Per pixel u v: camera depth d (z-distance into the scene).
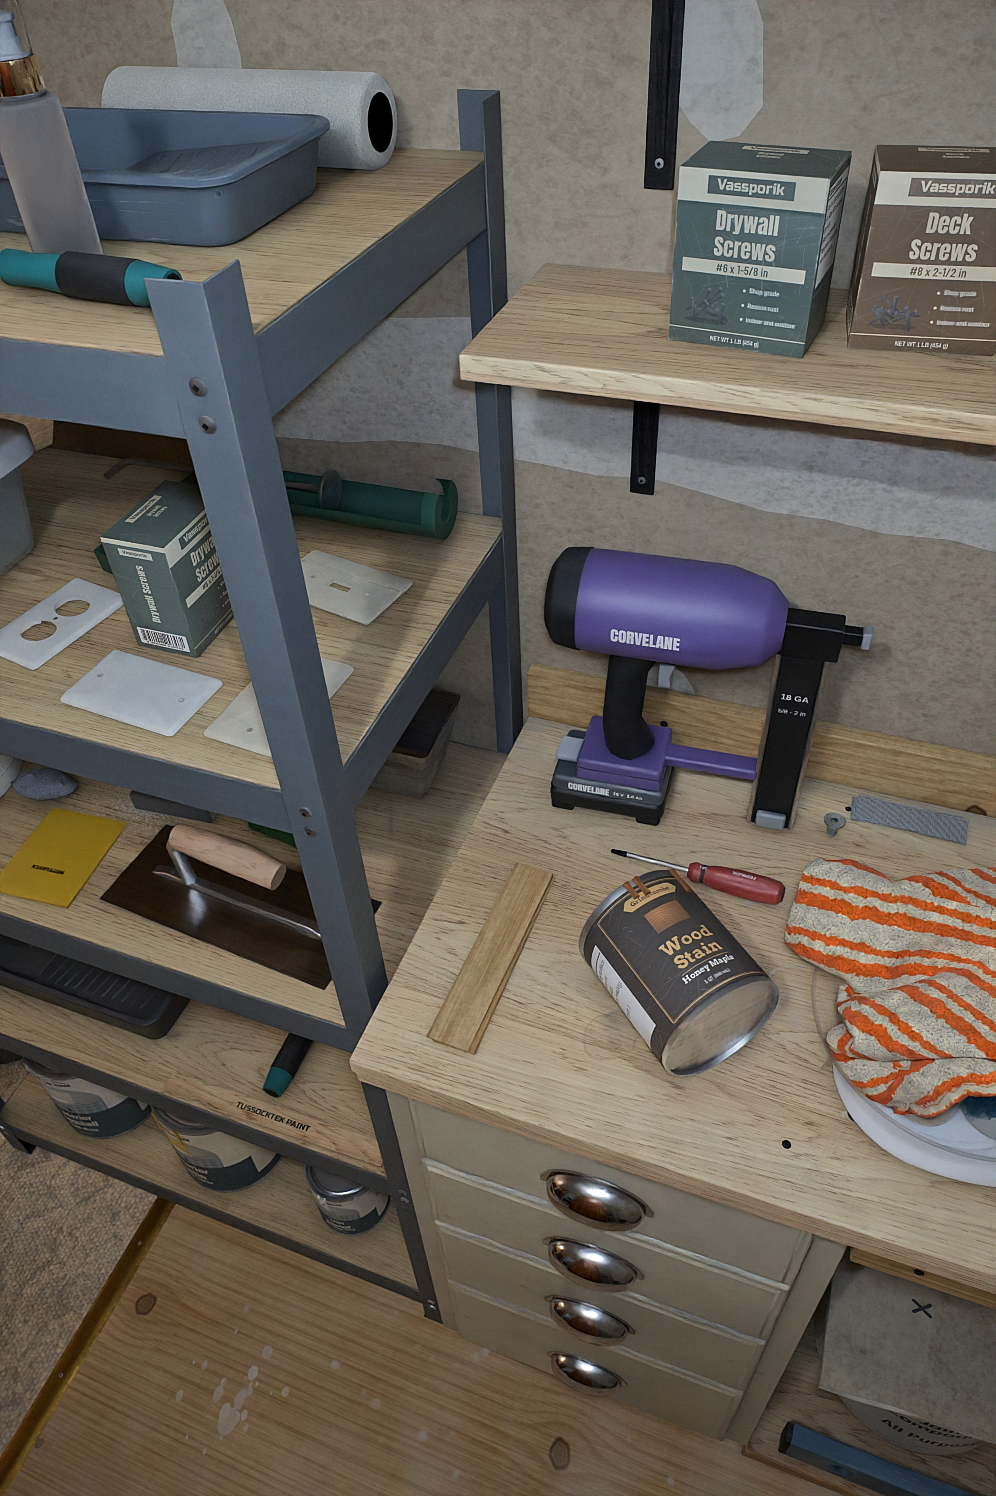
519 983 0.898
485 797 1.172
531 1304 1.176
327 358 0.610
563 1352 1.255
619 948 0.814
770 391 0.642
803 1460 1.290
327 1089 1.279
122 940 1.051
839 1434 1.315
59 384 0.561
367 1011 0.921
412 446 0.988
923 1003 0.688
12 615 0.920
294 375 0.580
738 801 1.041
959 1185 0.753
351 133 0.720
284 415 1.017
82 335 0.550
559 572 0.870
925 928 0.718
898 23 0.642
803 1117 0.798
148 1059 1.320
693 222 0.645
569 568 0.869
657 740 1.007
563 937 0.931
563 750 1.029
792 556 0.920
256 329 0.543
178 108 0.760
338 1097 1.270
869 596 0.919
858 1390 1.050
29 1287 1.570
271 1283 1.560
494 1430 1.406
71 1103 1.555
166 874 1.100
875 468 0.838
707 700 1.057
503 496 0.951
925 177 0.601
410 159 0.771
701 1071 0.825
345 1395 1.445
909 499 0.846
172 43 0.813
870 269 0.642
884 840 0.995
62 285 0.575
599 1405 1.422
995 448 0.793
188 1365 1.482
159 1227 1.627
